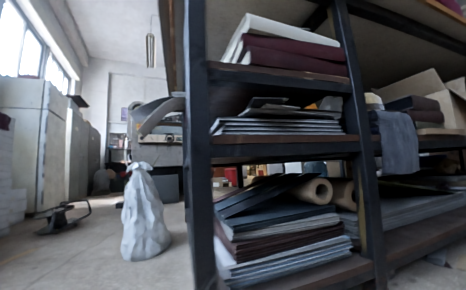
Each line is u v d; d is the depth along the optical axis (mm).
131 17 3738
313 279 374
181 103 767
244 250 377
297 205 535
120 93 5253
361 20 641
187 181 1355
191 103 339
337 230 473
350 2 526
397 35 722
